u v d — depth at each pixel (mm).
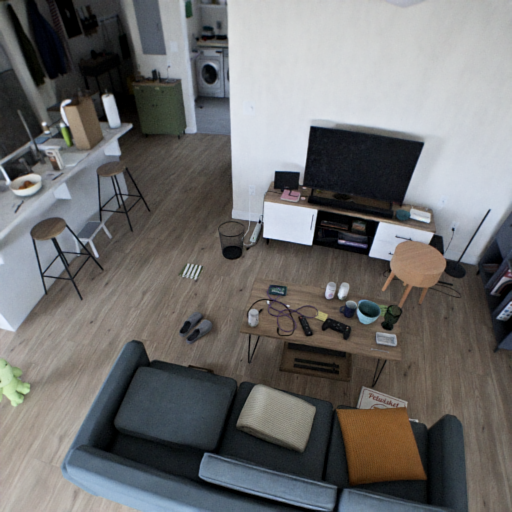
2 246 2525
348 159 2720
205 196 4077
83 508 2037
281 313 2345
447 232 3201
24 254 2769
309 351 2691
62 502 2053
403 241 2966
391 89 2384
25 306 2928
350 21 2146
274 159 3105
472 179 2731
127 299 3062
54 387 2539
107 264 3355
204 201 4007
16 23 4306
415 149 2499
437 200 2975
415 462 1647
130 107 6265
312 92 2542
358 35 2190
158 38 4326
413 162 2583
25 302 2917
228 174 4417
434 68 2225
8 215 2338
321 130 2584
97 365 2654
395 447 1662
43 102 4993
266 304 2393
